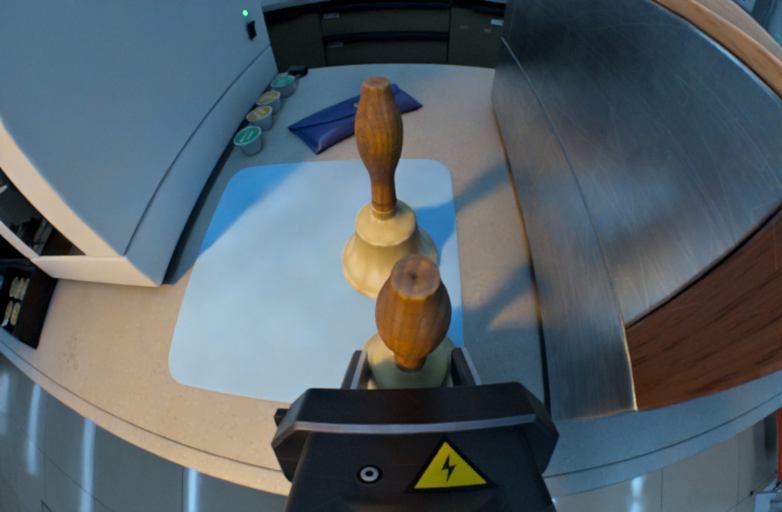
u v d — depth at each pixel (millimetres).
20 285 215
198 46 228
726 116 54
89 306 239
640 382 103
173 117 225
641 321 109
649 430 187
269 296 248
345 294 249
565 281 186
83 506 561
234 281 255
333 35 1156
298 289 251
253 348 226
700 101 64
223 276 257
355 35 1138
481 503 69
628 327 120
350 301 246
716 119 59
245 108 361
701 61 56
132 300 245
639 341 108
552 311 204
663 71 78
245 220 289
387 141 146
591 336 150
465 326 238
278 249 271
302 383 214
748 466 645
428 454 91
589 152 150
